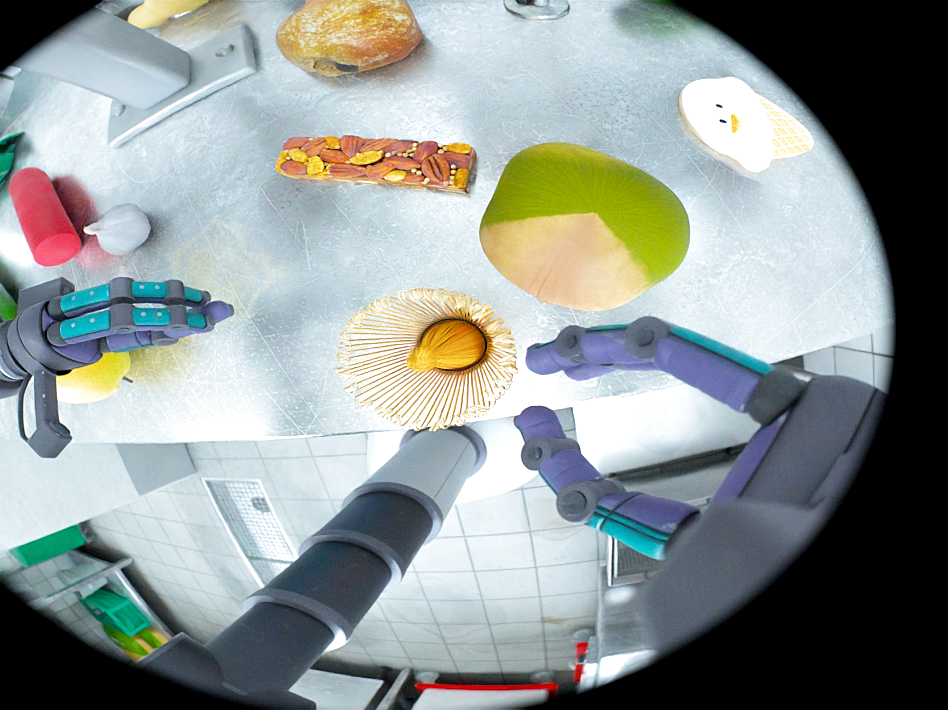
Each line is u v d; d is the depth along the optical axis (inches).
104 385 10.99
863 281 5.88
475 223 9.13
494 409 9.31
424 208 9.45
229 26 11.02
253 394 11.27
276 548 61.56
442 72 8.95
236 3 10.92
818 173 6.03
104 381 10.93
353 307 10.17
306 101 10.18
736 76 6.32
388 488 22.92
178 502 61.72
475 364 7.51
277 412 11.08
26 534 29.19
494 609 45.70
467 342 6.85
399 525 19.49
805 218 6.43
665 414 35.68
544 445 4.21
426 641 49.58
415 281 9.66
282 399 10.99
